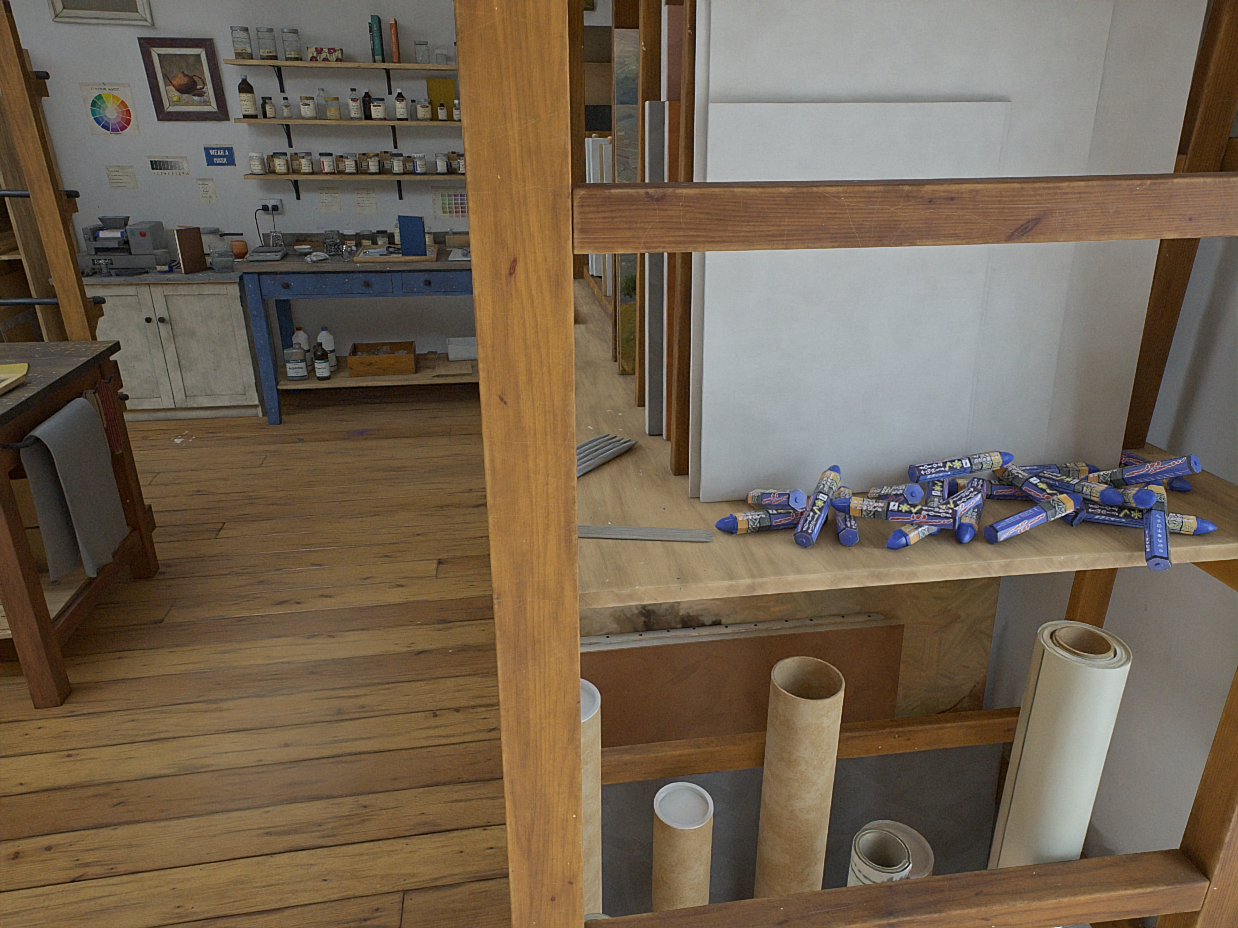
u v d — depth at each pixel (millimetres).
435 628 2861
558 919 822
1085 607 1136
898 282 873
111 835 2065
